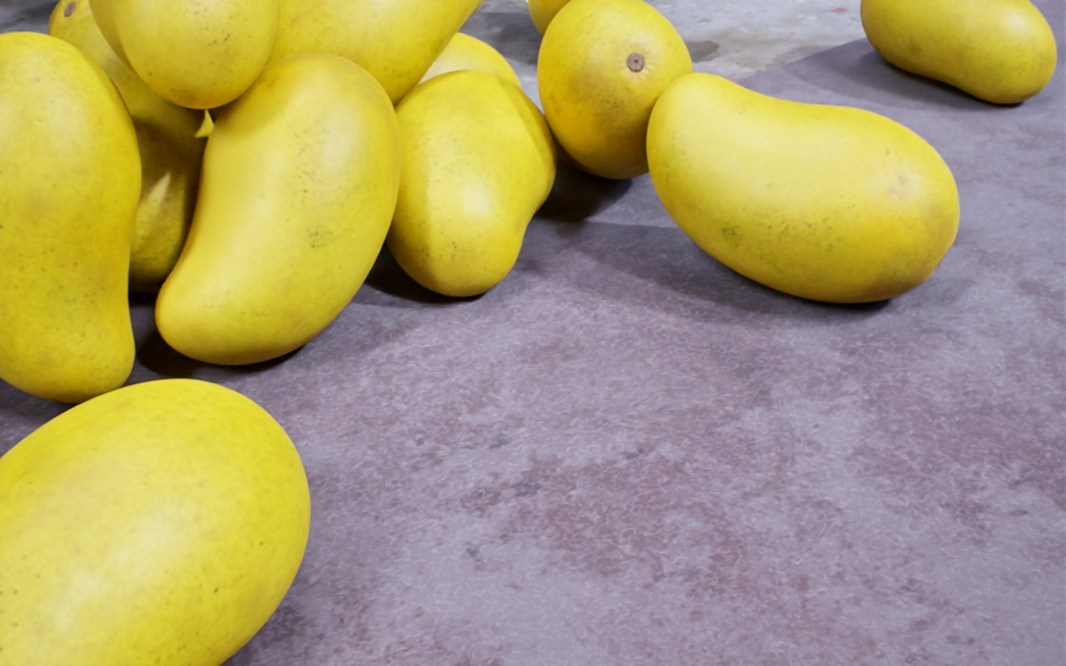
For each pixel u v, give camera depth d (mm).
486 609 284
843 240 367
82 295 336
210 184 364
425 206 391
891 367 368
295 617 283
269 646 275
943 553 295
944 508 310
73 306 335
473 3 444
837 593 284
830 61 621
